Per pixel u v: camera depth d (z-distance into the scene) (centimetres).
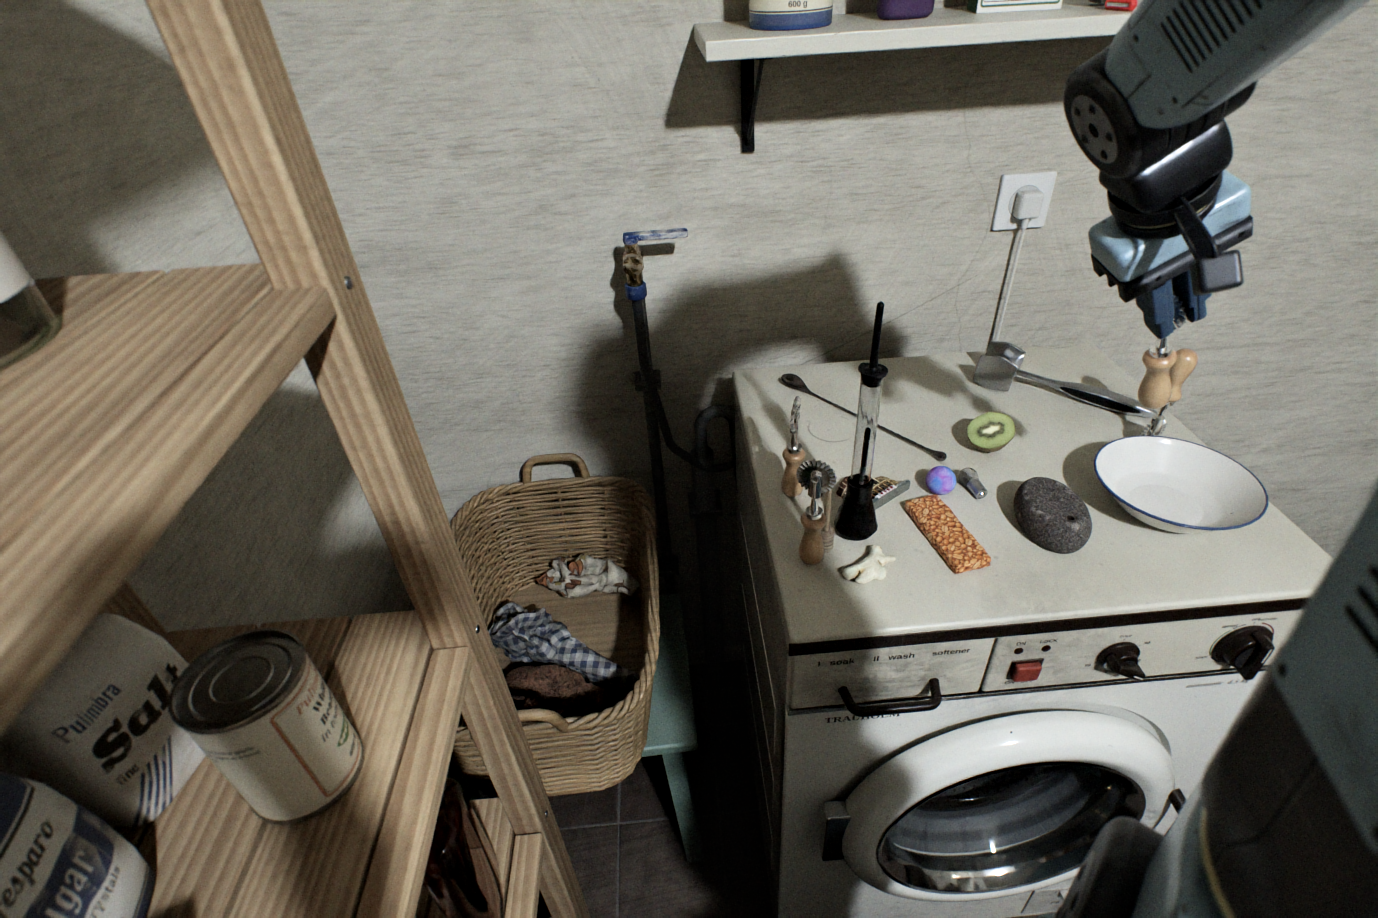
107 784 43.7
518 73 94.3
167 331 34.9
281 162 35.3
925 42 78.2
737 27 85.8
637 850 137.9
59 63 60.7
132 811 45.7
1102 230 54.5
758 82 86.4
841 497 87.3
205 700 42.0
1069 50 97.5
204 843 45.9
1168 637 76.0
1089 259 116.6
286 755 43.3
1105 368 109.1
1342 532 162.0
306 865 44.5
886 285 116.7
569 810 144.9
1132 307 122.6
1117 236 53.5
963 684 78.5
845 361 124.9
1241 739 23.6
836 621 72.0
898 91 99.1
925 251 113.6
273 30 89.5
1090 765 84.9
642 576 128.2
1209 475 83.7
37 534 22.8
